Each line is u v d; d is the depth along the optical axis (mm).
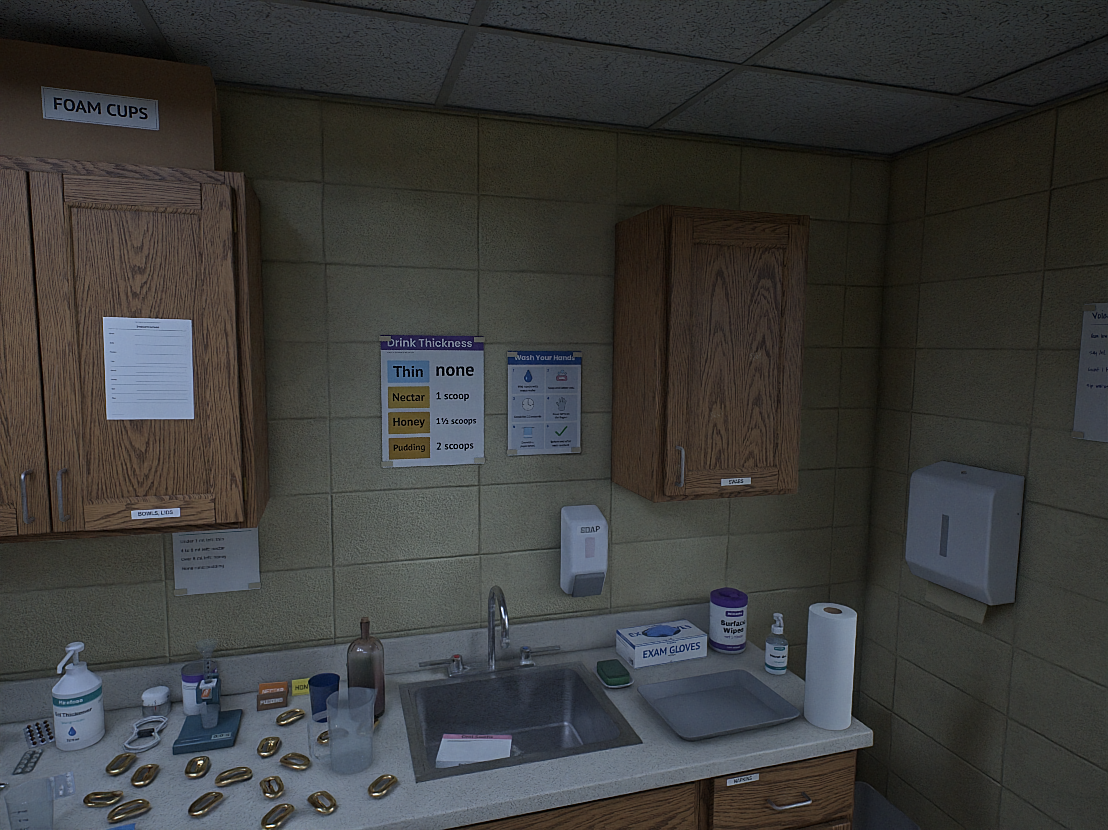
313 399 1840
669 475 1808
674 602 2228
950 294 2085
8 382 1360
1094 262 1687
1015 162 1877
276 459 1829
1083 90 1681
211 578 1807
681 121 1961
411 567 1964
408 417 1914
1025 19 1333
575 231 2004
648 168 2050
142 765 1529
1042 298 1814
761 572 2314
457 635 2003
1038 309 1825
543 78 1653
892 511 2324
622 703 1814
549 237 1983
